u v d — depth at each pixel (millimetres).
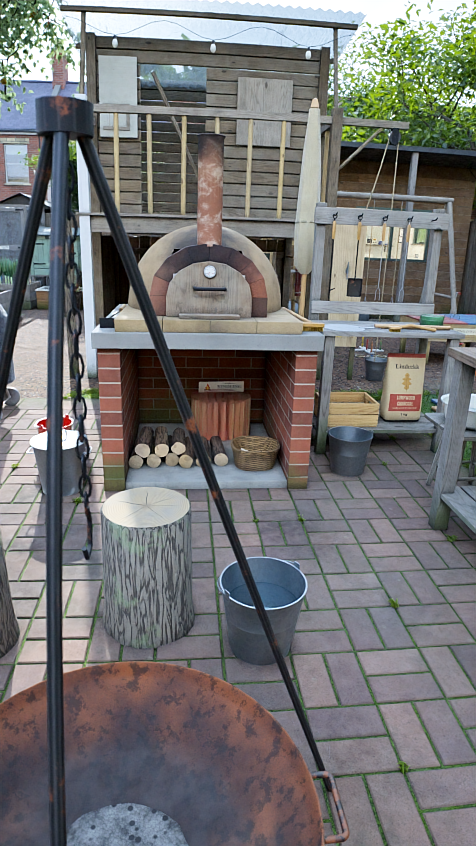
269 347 2643
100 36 4744
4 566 1697
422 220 3436
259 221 4821
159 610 1743
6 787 1013
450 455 2441
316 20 4532
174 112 4463
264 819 969
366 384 5215
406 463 3350
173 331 2594
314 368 2741
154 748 1140
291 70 4985
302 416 2820
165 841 985
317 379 5339
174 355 3650
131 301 2997
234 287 2669
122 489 2856
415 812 1251
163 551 1680
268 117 4544
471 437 2630
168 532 1669
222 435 3496
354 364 6060
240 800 1026
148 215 4678
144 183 6469
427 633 1871
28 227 594
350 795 1293
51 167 570
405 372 3512
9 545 2329
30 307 9578
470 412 2648
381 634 1863
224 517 825
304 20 4523
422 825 1220
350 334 3195
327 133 4915
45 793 1039
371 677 1670
